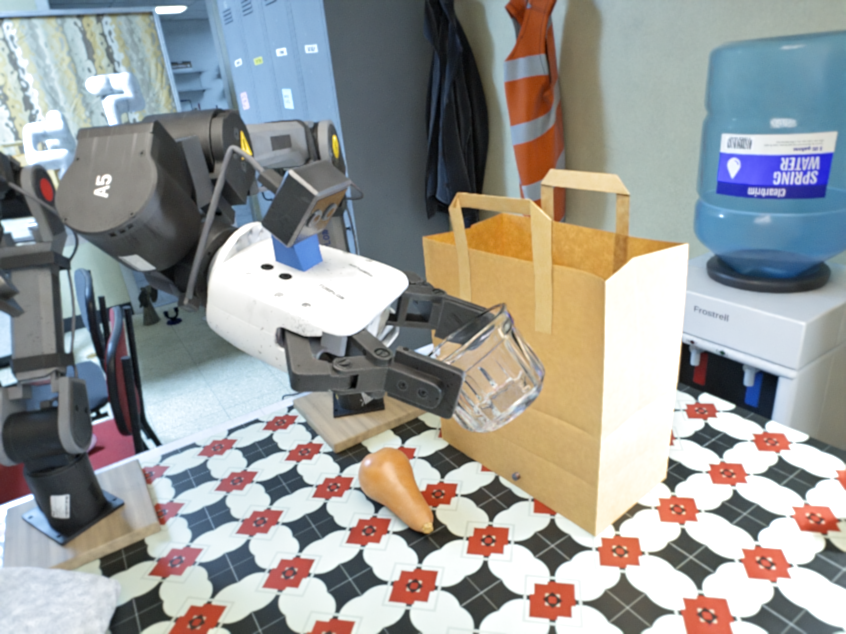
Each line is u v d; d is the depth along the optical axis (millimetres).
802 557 577
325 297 334
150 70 3277
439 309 387
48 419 648
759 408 1132
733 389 1168
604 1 1455
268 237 387
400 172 2160
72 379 673
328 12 1851
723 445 749
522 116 1580
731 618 523
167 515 725
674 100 1373
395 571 609
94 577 579
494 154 1988
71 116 3141
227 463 815
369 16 1927
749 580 558
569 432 611
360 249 2162
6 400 658
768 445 740
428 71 2103
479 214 2161
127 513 711
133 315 4026
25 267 685
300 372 294
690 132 1363
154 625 575
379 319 364
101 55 3133
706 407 831
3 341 3304
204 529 695
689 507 654
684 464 722
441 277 694
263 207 3048
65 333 3828
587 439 592
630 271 552
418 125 2144
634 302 566
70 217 309
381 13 1946
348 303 335
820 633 502
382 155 2100
